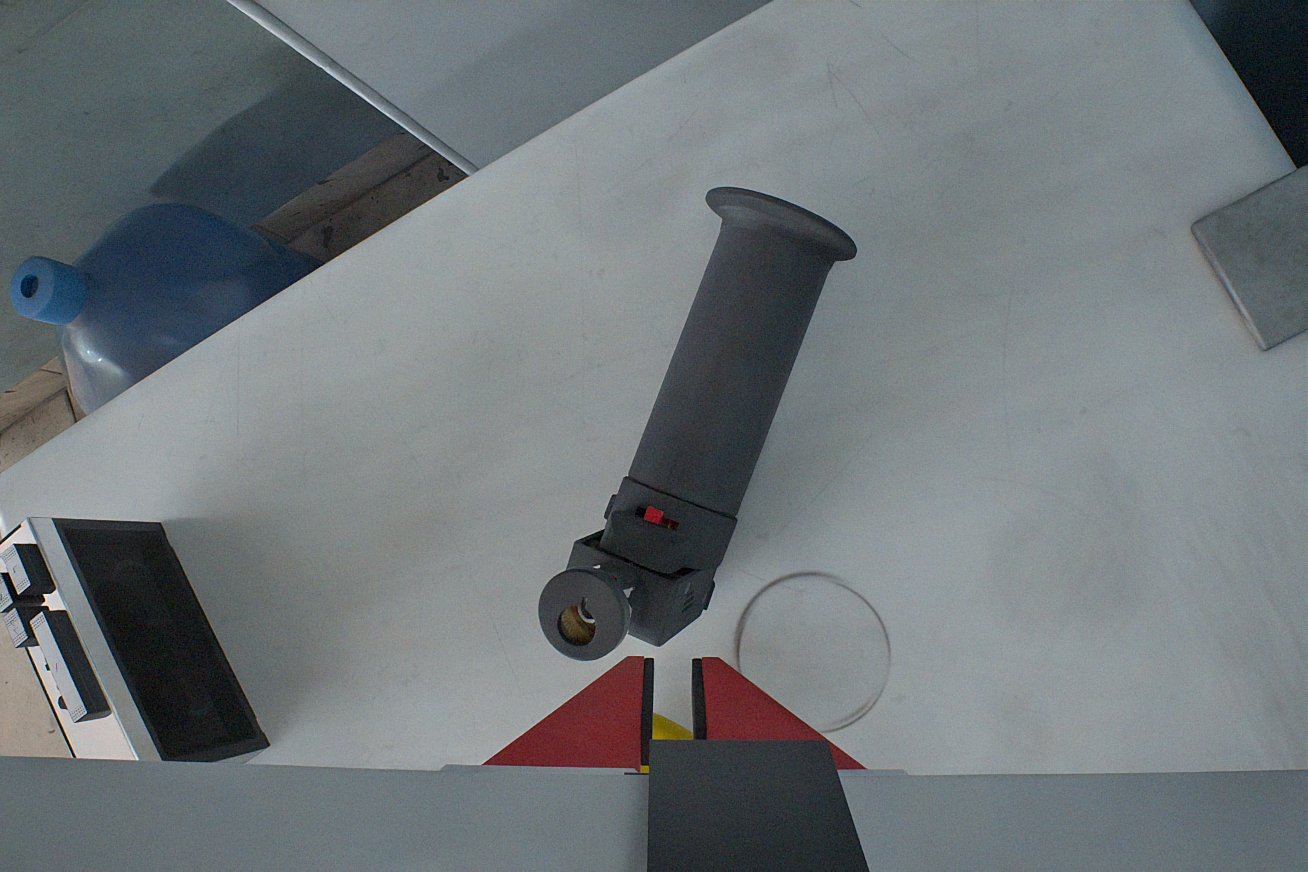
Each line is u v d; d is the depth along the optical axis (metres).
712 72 0.437
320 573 0.461
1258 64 0.580
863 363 0.410
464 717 0.437
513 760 0.175
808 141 0.423
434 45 0.544
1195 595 0.371
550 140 0.454
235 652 0.469
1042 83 0.402
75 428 0.507
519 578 0.437
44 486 0.506
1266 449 0.369
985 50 0.409
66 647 0.394
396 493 0.455
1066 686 0.379
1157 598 0.374
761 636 0.409
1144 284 0.385
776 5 0.434
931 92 0.413
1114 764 0.372
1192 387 0.378
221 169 1.265
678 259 0.432
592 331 0.439
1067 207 0.395
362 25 0.505
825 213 0.419
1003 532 0.390
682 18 0.619
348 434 0.464
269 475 0.472
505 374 0.447
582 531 0.432
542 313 0.445
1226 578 0.369
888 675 0.396
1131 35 0.395
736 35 0.436
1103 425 0.385
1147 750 0.370
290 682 0.460
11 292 1.011
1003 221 0.401
